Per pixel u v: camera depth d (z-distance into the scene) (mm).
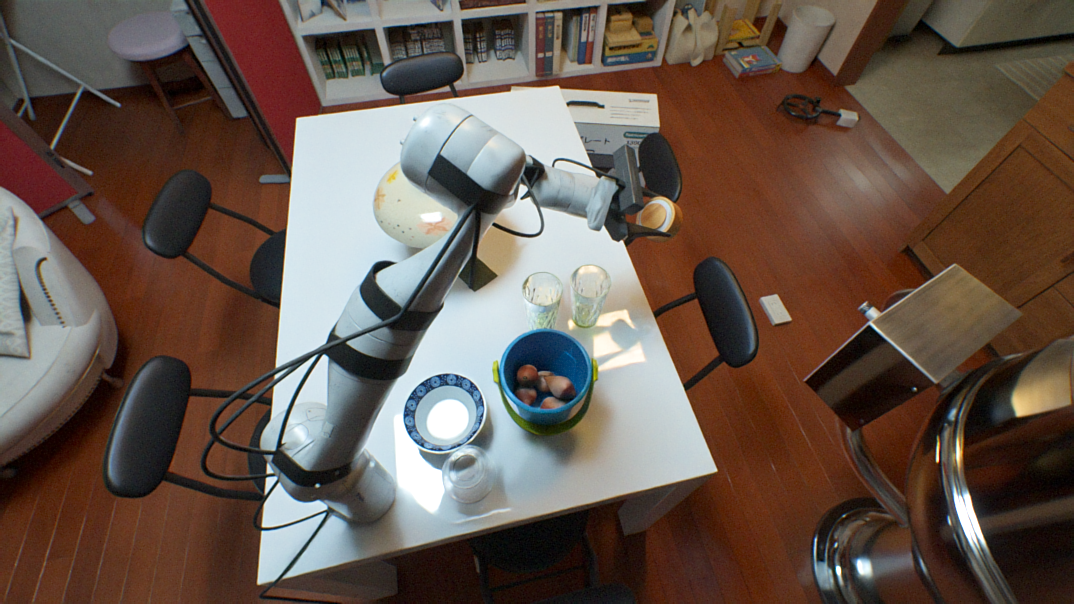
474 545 1062
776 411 1688
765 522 1489
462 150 446
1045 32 2903
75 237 2078
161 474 965
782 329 1871
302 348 1025
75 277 1427
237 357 1775
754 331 1082
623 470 895
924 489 867
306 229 1209
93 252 2034
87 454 1575
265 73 1975
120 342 1802
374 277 524
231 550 1428
